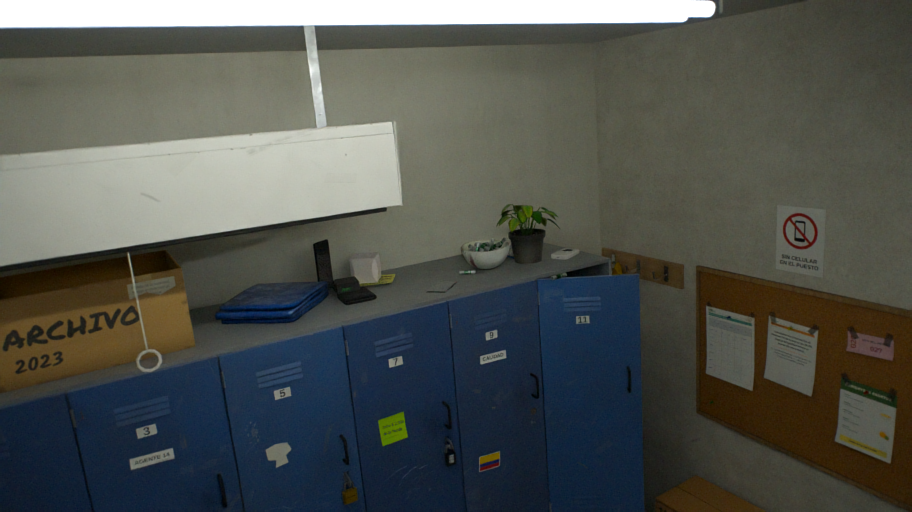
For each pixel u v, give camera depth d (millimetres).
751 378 2082
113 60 1701
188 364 1459
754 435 2113
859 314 1737
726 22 1953
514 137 2364
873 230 1677
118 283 1440
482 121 2286
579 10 1038
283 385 1577
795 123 1815
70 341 1406
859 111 1657
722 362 2179
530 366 1956
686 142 2167
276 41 1676
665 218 2310
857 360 1764
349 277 1920
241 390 1528
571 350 1960
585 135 2527
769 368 2016
